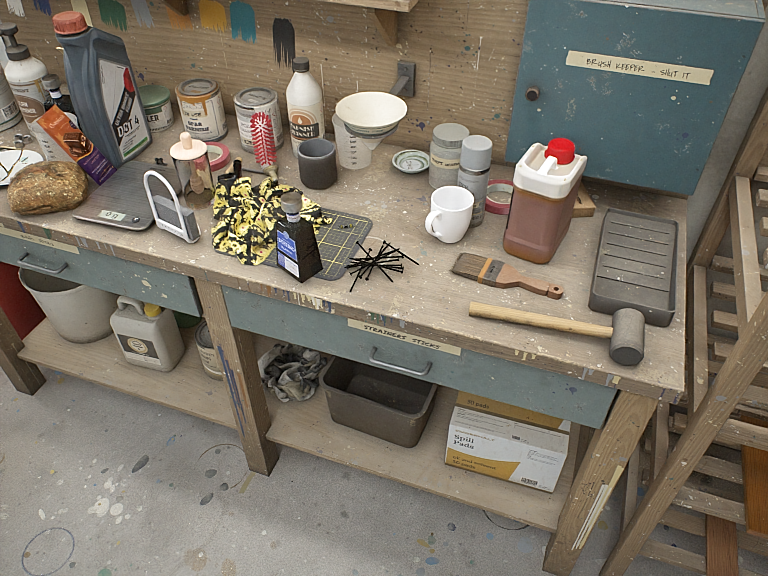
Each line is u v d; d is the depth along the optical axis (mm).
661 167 1280
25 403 2144
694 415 1193
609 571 1628
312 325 1335
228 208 1402
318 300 1237
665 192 1465
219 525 1830
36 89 1579
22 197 1383
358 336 1306
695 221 1515
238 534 1810
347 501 1882
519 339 1150
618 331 1100
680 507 1864
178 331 1984
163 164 1568
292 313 1332
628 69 1175
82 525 1831
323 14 1463
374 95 1358
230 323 1453
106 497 1894
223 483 1925
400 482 1737
